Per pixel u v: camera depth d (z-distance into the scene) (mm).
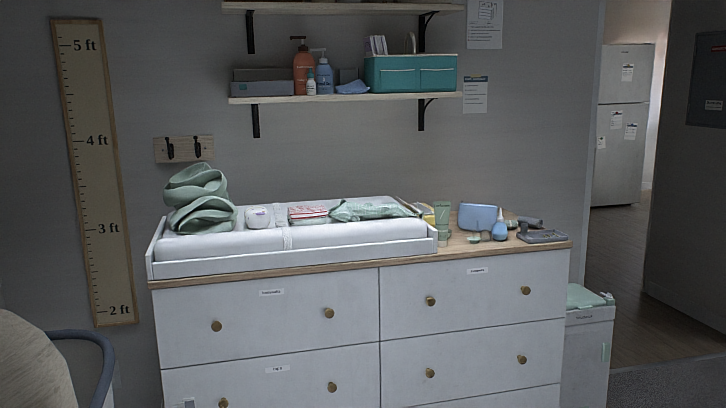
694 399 2459
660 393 2509
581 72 2249
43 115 1830
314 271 1620
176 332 1567
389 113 2101
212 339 1597
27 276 1930
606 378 2232
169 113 1919
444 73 1934
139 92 1882
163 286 1527
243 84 1801
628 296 3584
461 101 2157
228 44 1914
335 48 2001
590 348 2174
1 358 824
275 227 1793
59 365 921
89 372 1472
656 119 6568
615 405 2426
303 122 2033
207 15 1878
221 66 1925
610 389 2548
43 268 1936
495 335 1819
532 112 2238
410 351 1758
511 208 2313
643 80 5582
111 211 1930
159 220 1992
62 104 1817
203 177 1702
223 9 1745
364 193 2149
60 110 1838
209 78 1924
